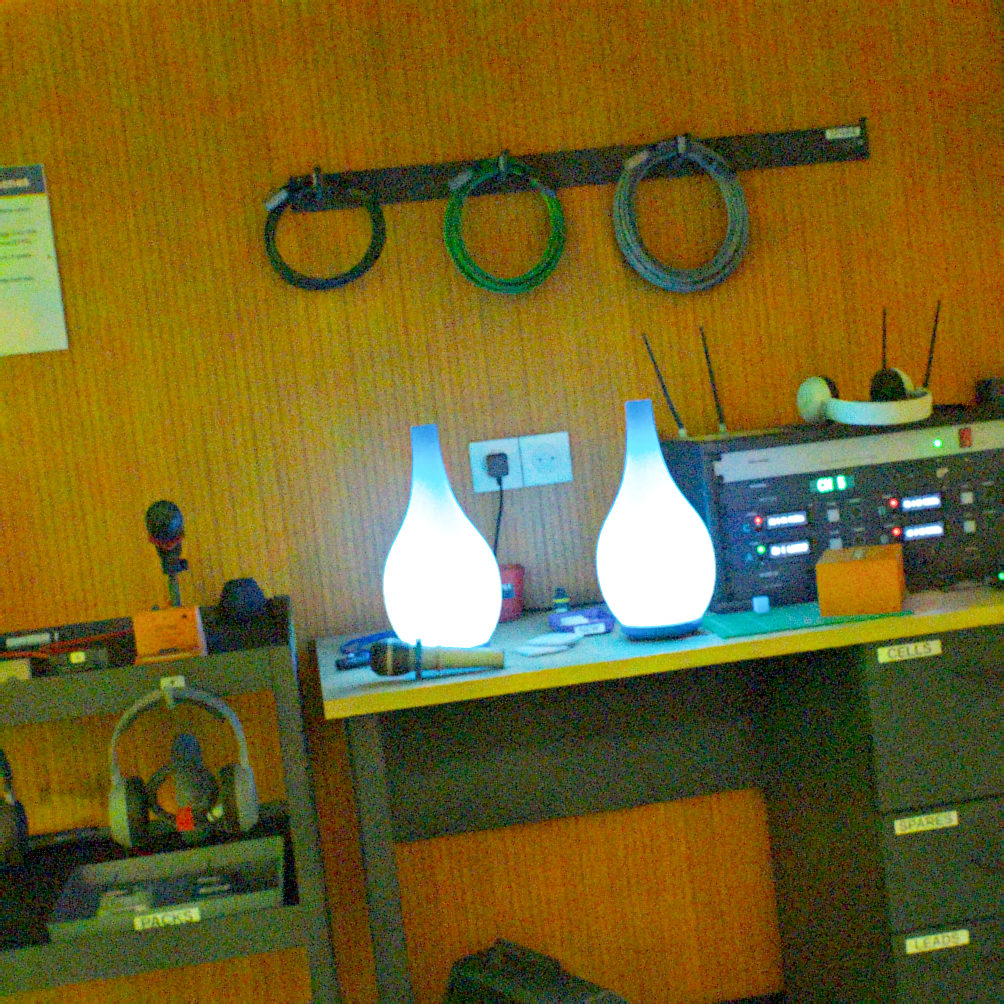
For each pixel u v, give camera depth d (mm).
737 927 2578
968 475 2246
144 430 2384
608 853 2536
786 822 2431
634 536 1988
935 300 2568
